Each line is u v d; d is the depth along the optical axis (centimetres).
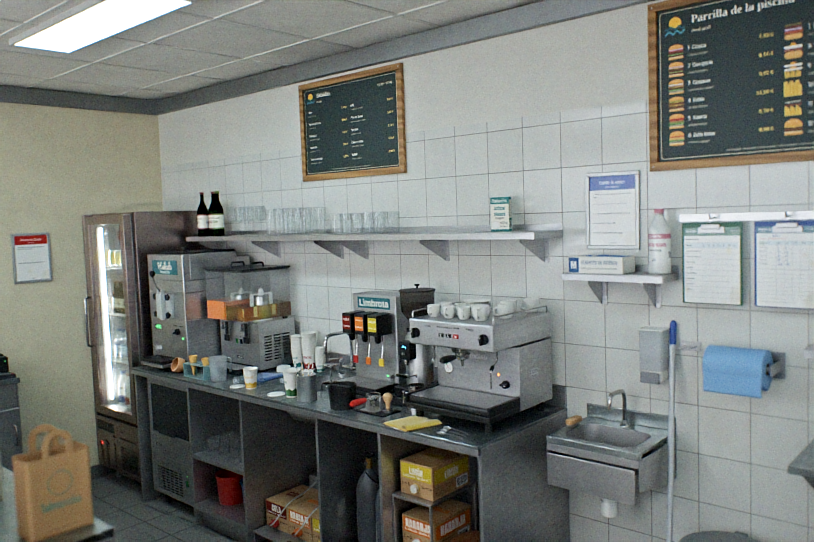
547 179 332.2
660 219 290.0
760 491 280.4
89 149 514.4
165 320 462.1
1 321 473.5
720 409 288.1
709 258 282.7
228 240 460.9
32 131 485.6
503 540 297.4
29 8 308.9
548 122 329.6
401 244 395.5
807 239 259.3
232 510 418.5
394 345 376.2
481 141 355.1
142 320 476.7
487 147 353.0
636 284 307.5
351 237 385.7
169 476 458.3
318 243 414.8
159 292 457.6
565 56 321.7
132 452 484.4
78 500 220.4
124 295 475.0
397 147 390.3
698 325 291.4
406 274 394.8
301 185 447.3
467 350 314.5
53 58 401.5
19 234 479.6
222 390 398.2
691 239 286.7
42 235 491.1
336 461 359.6
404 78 385.3
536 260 339.4
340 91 416.2
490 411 295.6
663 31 290.4
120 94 516.1
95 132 517.4
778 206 268.4
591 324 323.0
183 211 497.6
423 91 377.3
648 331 296.2
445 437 296.7
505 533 298.4
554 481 297.7
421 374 360.1
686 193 290.6
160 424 460.5
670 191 294.8
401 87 384.1
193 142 523.4
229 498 425.4
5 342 475.6
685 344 295.0
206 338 457.2
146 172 546.9
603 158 313.1
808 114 258.3
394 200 396.5
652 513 310.6
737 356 267.2
